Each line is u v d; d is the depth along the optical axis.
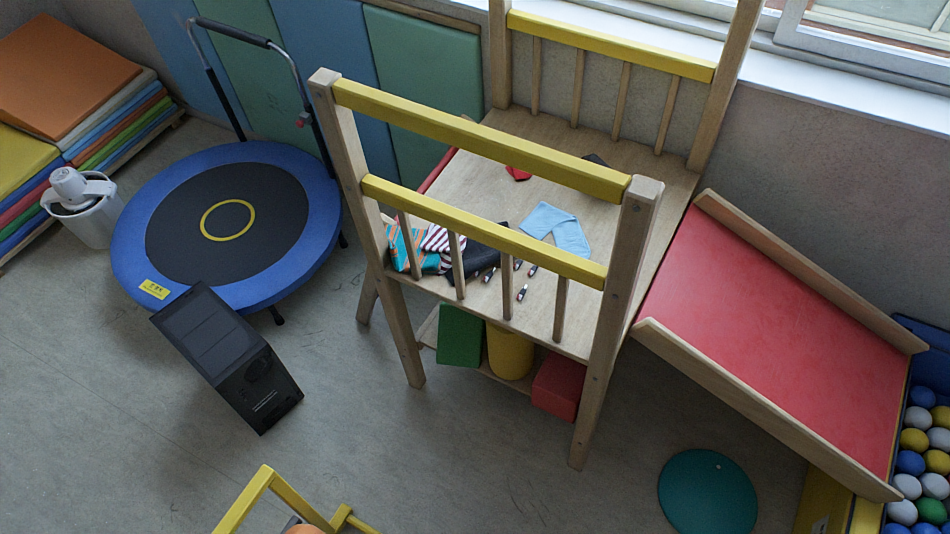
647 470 2.153
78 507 2.177
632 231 1.072
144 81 3.046
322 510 2.129
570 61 1.864
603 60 1.803
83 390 2.437
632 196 1.010
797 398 1.656
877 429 1.702
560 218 1.775
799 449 1.608
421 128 1.164
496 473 2.172
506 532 2.059
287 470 2.214
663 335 1.524
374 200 1.522
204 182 2.763
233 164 2.820
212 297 2.120
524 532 2.056
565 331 1.573
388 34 2.100
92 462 2.268
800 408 1.647
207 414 2.353
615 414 2.274
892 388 1.776
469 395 2.345
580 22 1.791
